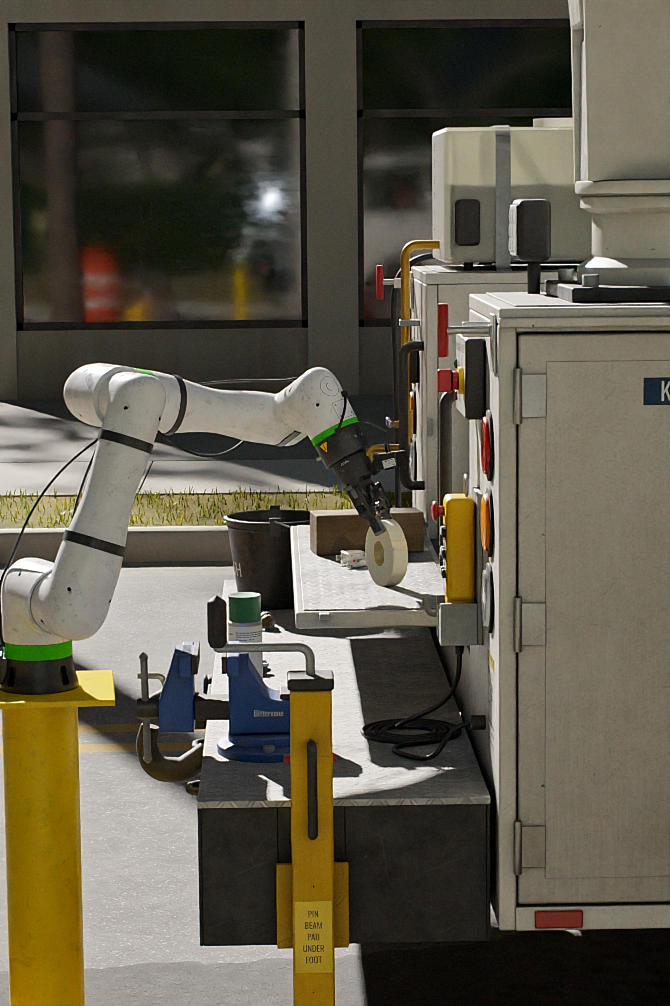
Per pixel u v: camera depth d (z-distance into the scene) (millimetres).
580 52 4116
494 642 3952
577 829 3920
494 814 3992
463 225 5637
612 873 3932
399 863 3962
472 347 4043
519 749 3902
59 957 4663
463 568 4165
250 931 3970
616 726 3899
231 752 4229
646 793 3915
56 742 4610
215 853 3951
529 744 3901
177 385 4696
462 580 4168
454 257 5668
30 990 4667
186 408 4697
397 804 3949
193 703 4244
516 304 3866
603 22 3944
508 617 3872
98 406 4535
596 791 3913
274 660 5139
